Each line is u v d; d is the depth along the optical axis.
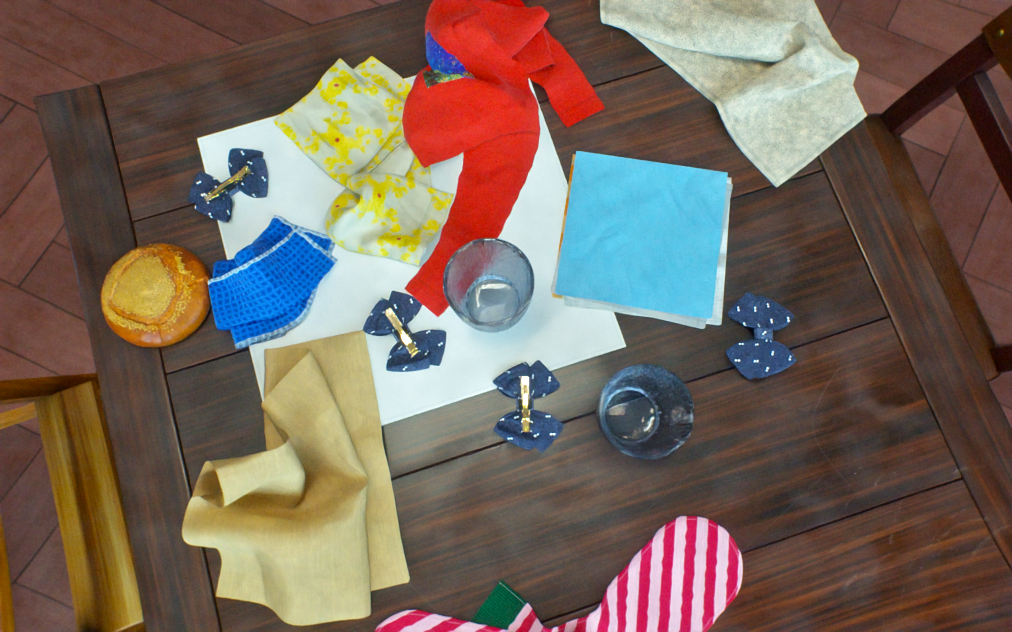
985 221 1.524
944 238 1.039
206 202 0.725
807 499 0.676
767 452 0.686
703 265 0.721
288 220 0.730
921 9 1.631
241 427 0.690
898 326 0.712
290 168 0.742
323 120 0.747
